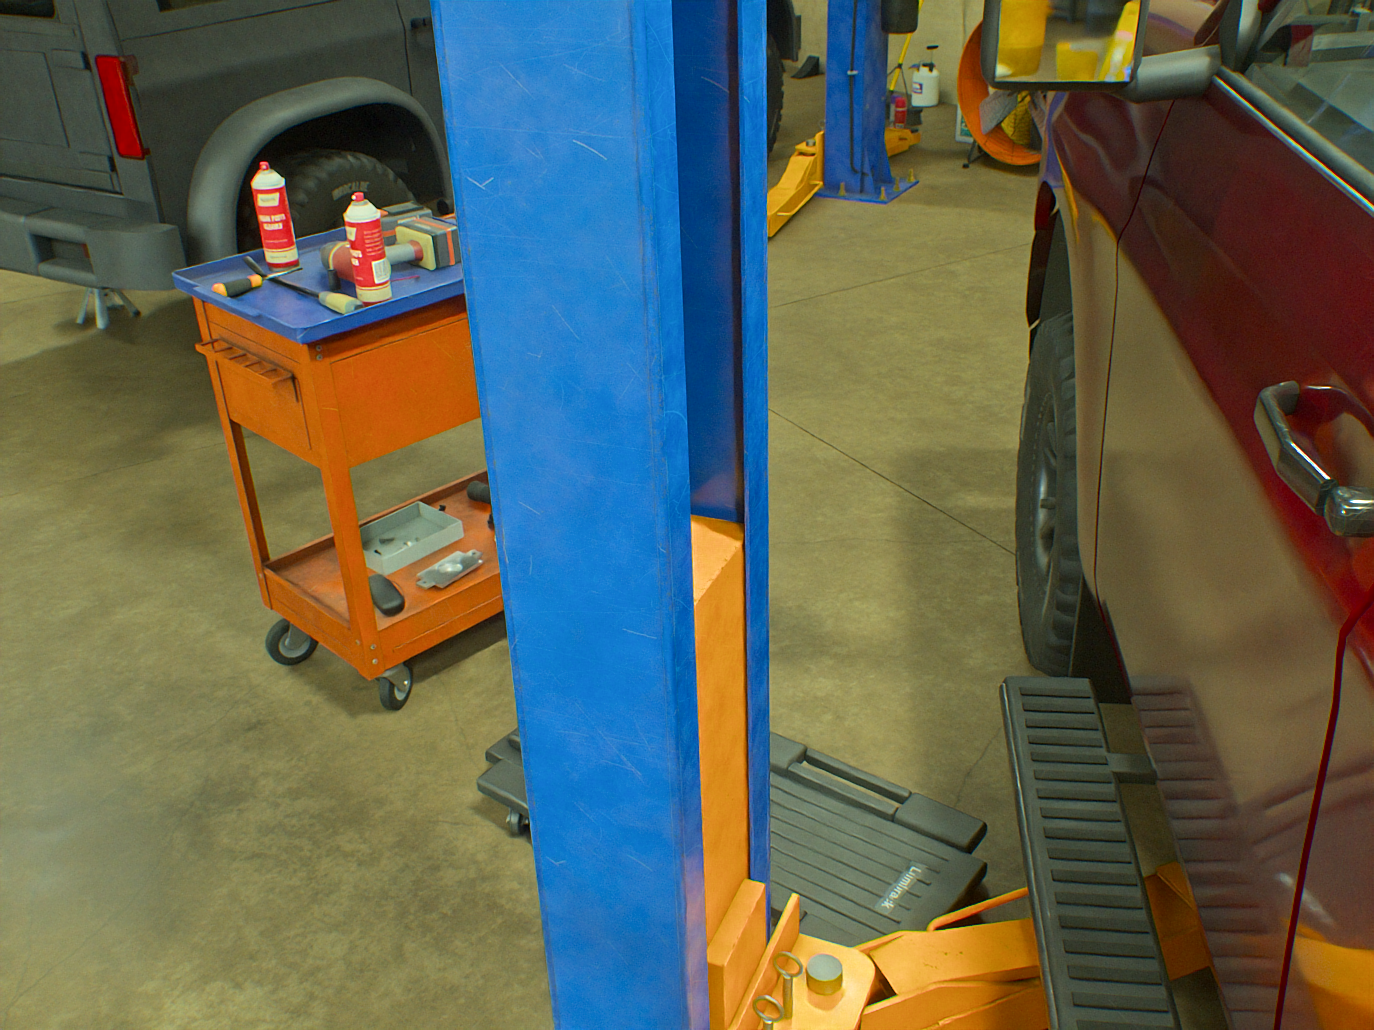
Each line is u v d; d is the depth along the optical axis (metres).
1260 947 1.324
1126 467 1.987
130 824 2.725
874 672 3.100
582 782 1.521
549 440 1.309
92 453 4.316
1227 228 1.557
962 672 3.088
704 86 1.385
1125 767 2.129
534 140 1.161
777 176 7.125
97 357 5.079
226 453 4.282
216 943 2.431
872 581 3.456
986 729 2.899
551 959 1.696
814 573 3.501
